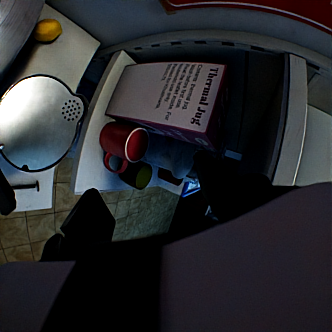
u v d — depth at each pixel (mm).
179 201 4406
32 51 120
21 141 78
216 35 172
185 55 252
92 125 275
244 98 363
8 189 98
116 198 1770
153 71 250
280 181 138
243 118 495
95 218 68
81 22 167
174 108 227
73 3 103
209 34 177
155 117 239
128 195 2001
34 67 144
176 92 227
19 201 190
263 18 112
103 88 262
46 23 92
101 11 146
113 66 258
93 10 138
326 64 104
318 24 63
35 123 88
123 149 273
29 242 678
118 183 417
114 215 1813
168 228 4361
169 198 3583
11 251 478
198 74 216
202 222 4047
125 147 271
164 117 232
